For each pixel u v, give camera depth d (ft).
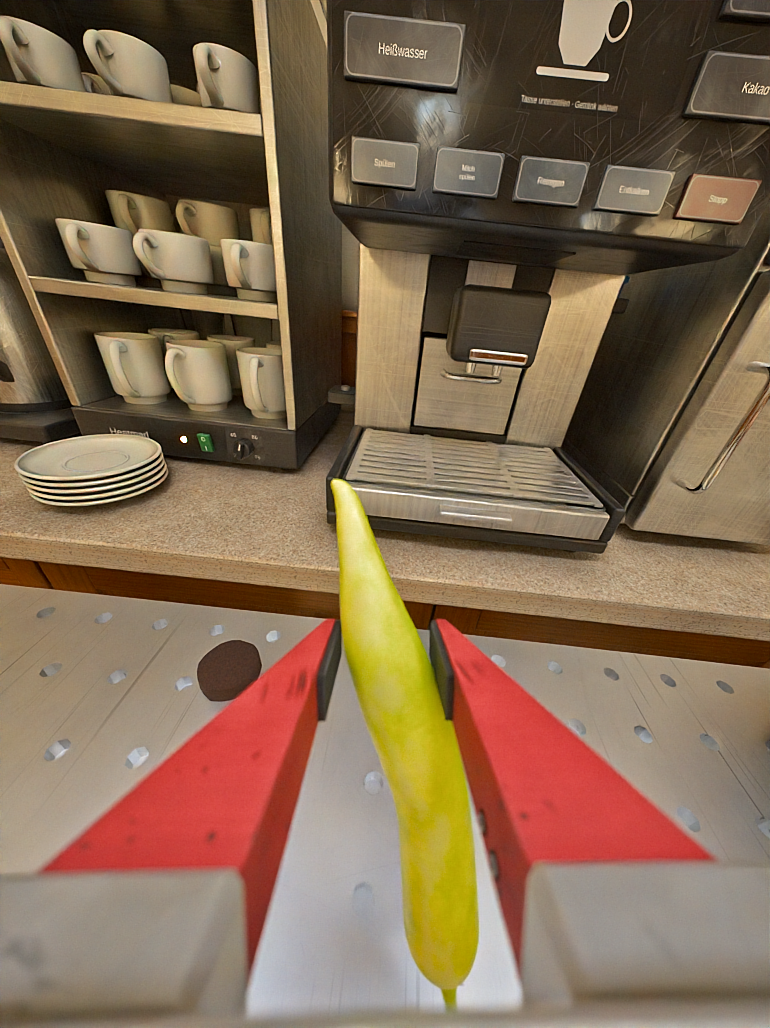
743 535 1.473
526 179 0.822
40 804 0.638
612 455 1.672
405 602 1.397
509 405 1.701
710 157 0.797
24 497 1.403
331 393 1.837
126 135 1.259
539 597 1.229
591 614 1.260
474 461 1.517
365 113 0.789
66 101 1.119
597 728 0.853
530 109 0.772
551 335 1.520
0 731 0.730
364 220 0.923
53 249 1.475
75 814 0.630
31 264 1.399
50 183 1.439
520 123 0.784
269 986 0.495
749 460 1.296
